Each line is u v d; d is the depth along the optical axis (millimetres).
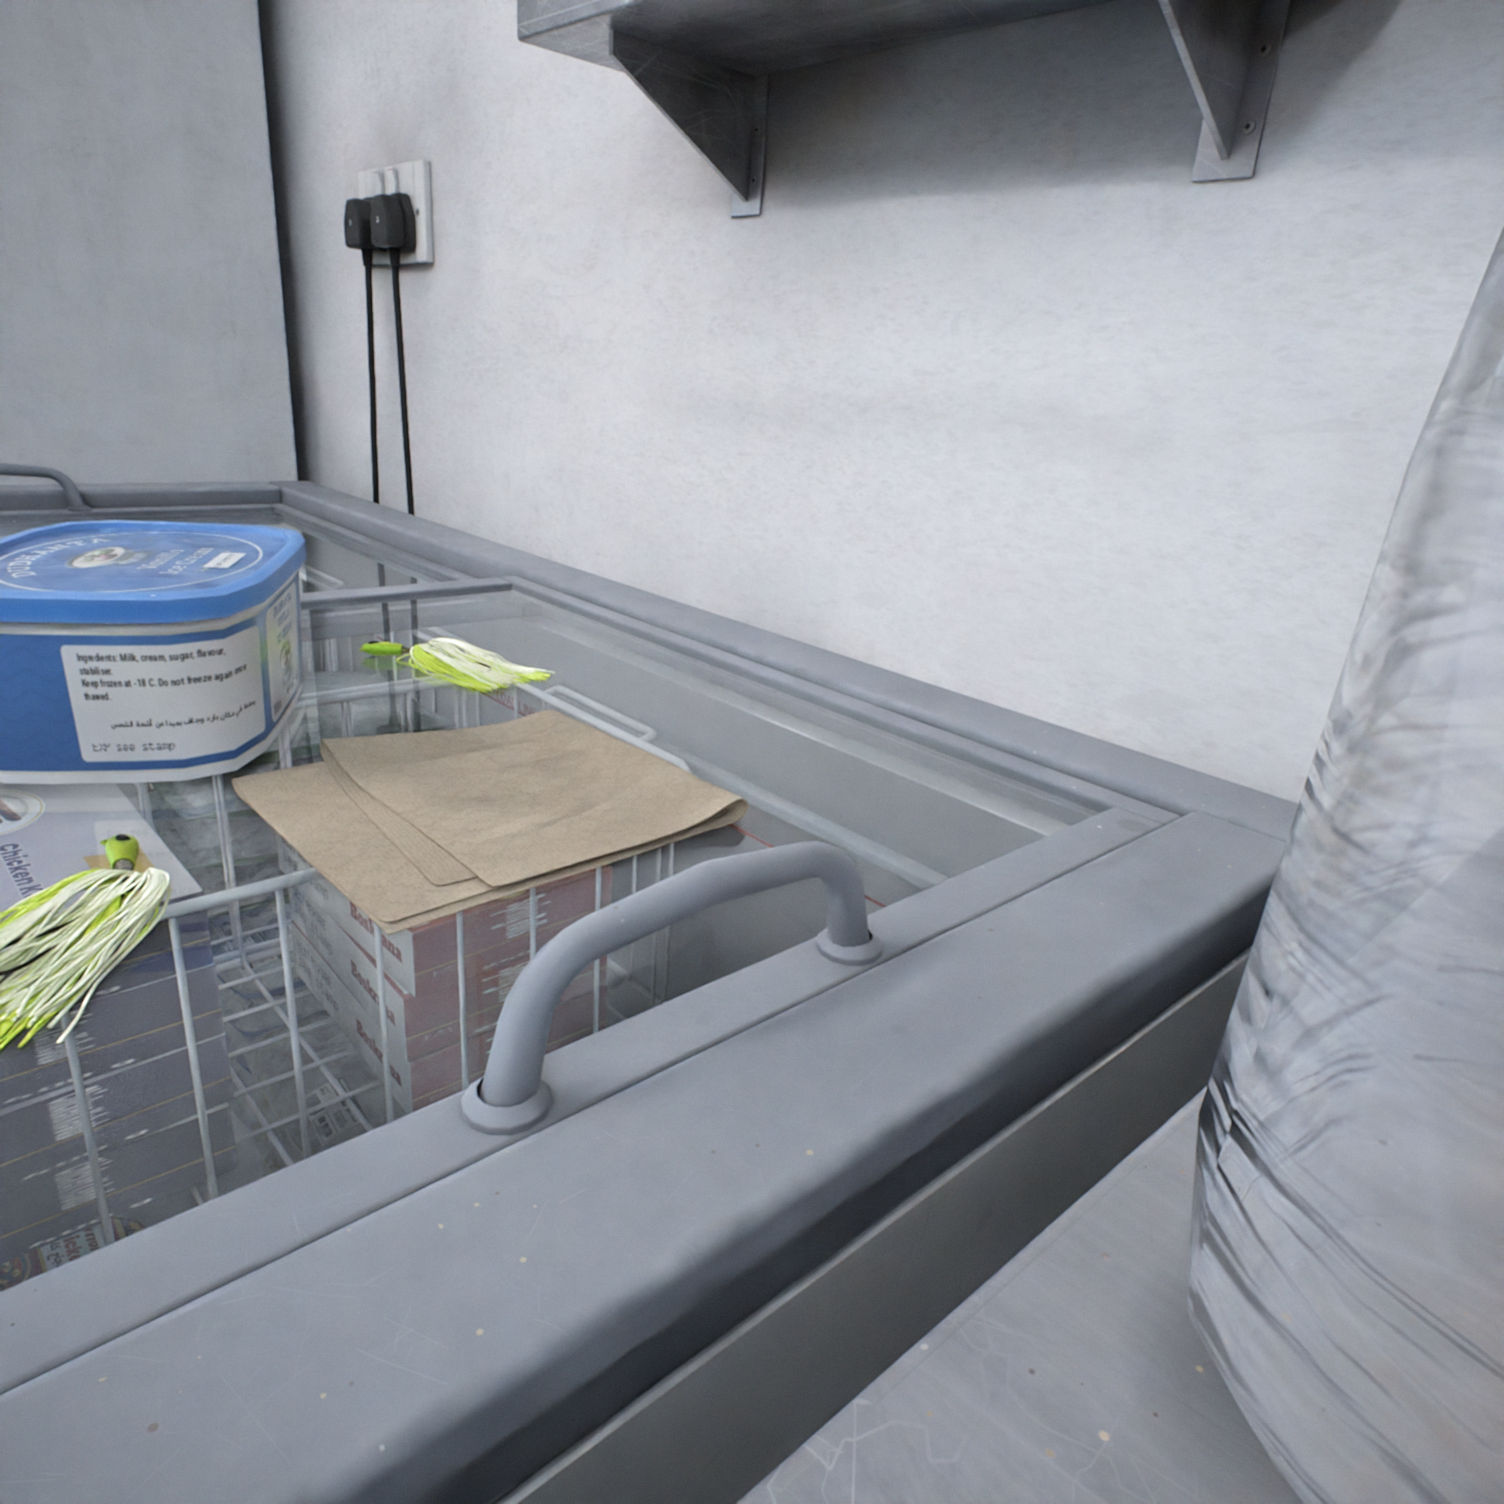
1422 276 413
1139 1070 346
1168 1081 371
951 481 598
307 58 1098
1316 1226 192
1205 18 411
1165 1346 165
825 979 303
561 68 787
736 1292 215
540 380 889
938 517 609
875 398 627
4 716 379
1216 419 482
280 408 1227
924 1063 262
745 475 724
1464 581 422
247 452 1217
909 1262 268
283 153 1188
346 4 1013
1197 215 471
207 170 1105
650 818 399
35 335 1050
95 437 1111
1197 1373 161
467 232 930
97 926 302
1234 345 470
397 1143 228
